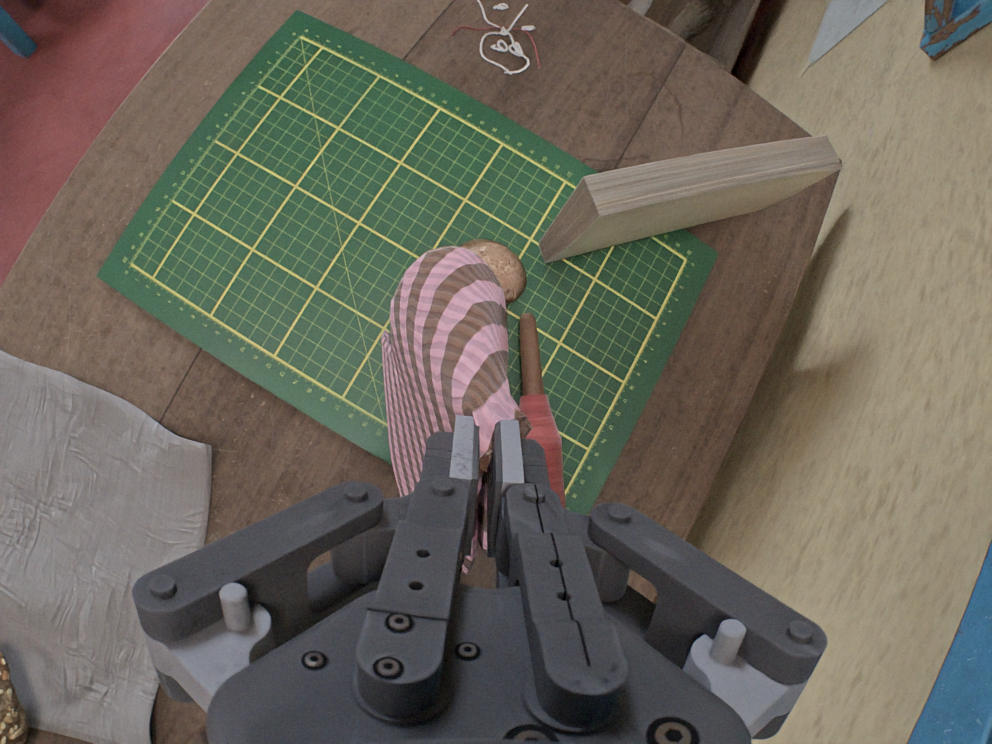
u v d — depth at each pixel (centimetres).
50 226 36.6
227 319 38.2
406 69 42.0
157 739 34.4
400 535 11.5
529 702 8.7
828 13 82.4
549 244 40.2
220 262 38.5
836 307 45.3
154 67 39.0
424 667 8.2
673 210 35.5
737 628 10.4
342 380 39.2
